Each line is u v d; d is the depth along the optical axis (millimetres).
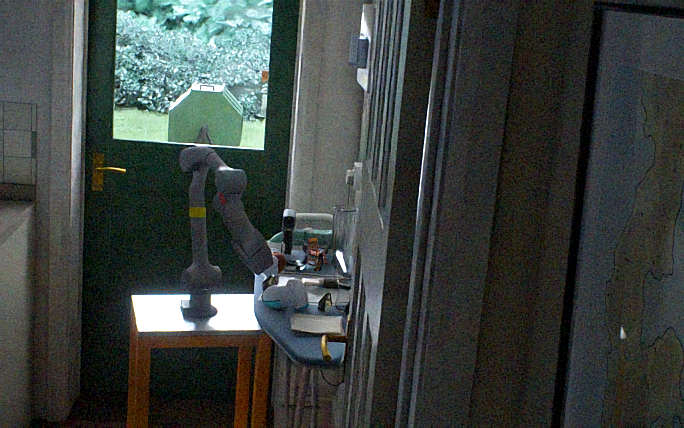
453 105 1279
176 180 3989
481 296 1329
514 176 1314
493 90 1263
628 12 982
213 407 4173
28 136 3666
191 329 2784
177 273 4084
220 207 2712
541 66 1281
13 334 3515
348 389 2274
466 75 1263
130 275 4083
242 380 3154
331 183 3806
